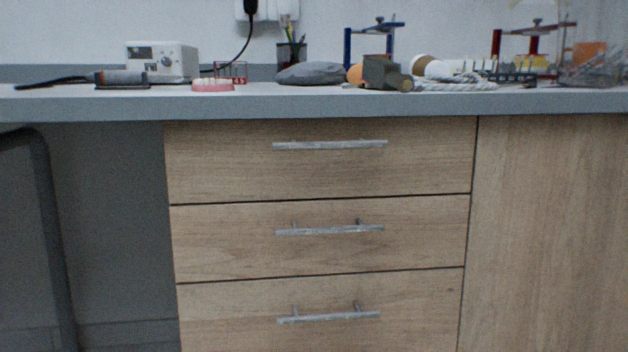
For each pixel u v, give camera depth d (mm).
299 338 639
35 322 1215
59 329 1142
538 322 687
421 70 845
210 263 593
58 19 1036
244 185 573
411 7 1130
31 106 490
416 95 541
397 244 621
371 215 605
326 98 529
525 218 638
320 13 1106
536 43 1076
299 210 590
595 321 701
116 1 1042
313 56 1130
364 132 575
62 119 497
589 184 637
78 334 1229
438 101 547
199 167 560
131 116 506
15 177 1113
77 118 499
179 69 857
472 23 1160
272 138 562
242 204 578
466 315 667
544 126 606
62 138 1103
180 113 512
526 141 608
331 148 575
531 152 613
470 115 588
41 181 1035
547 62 995
